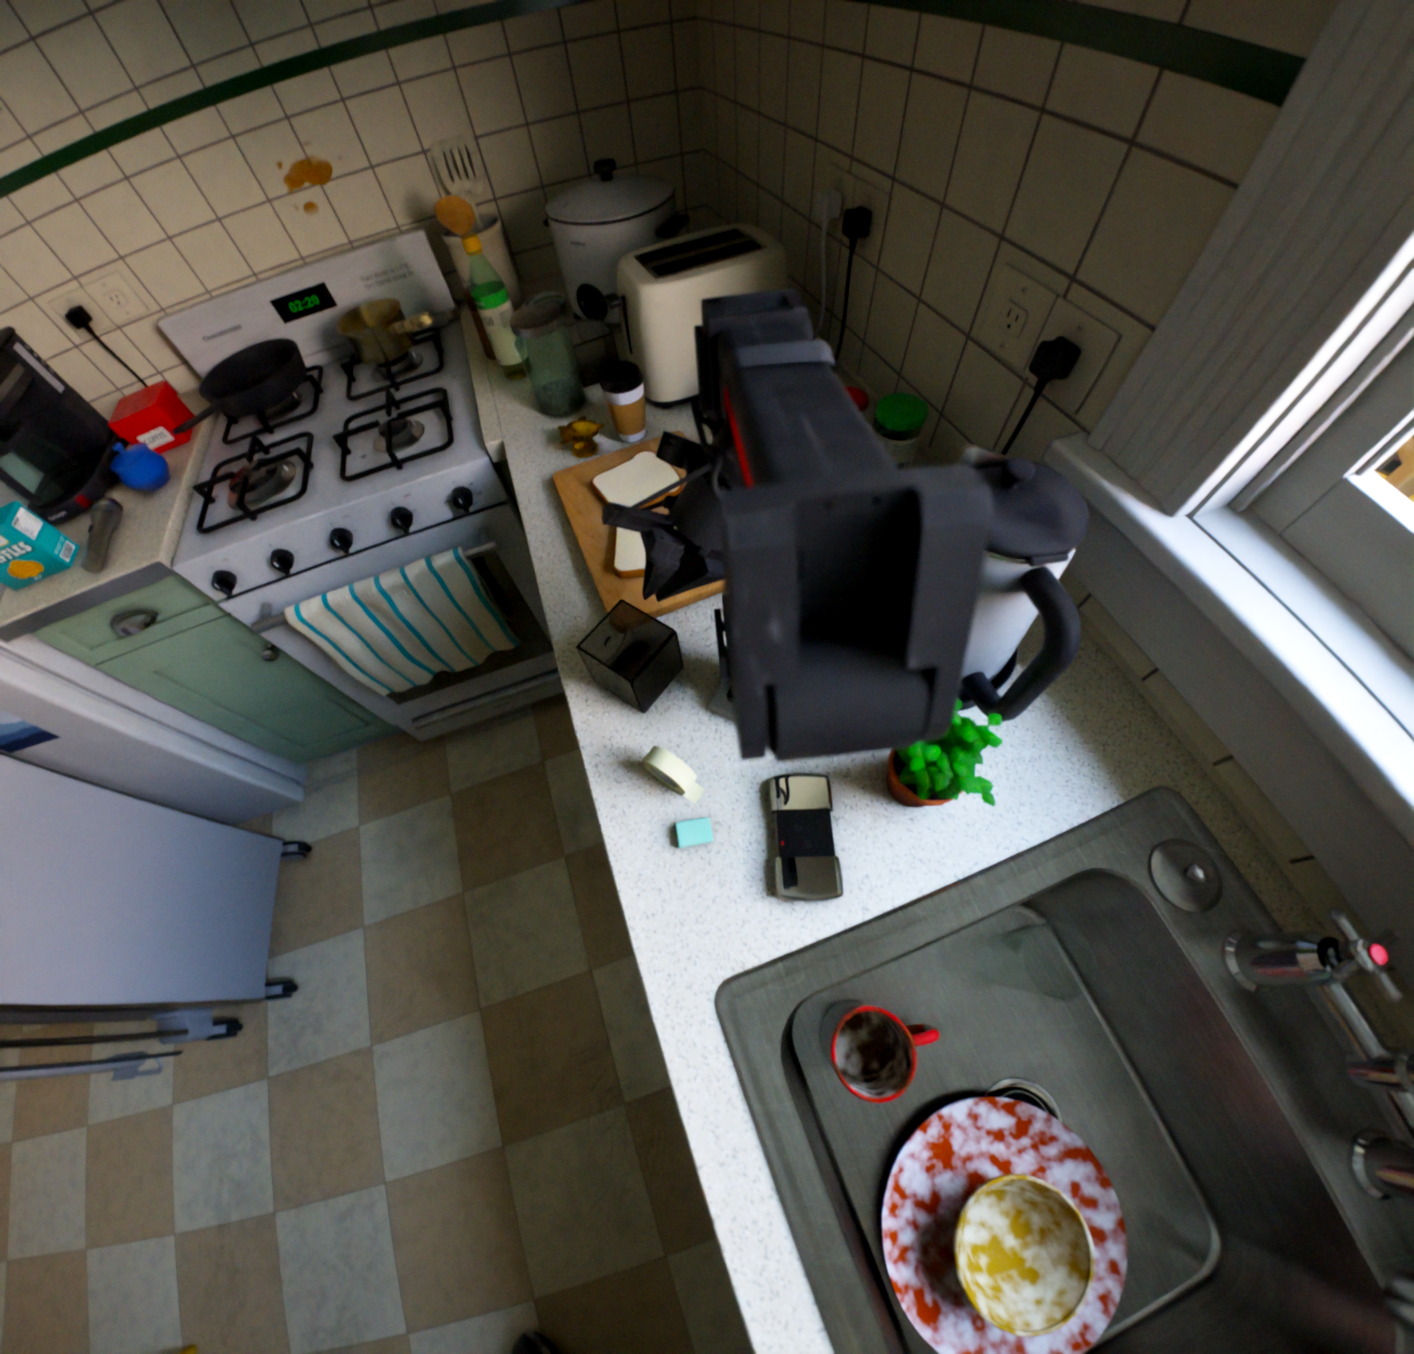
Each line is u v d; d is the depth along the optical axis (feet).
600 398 2.898
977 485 0.507
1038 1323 1.209
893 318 2.323
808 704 0.627
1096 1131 1.547
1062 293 1.523
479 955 4.196
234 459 3.060
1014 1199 1.462
